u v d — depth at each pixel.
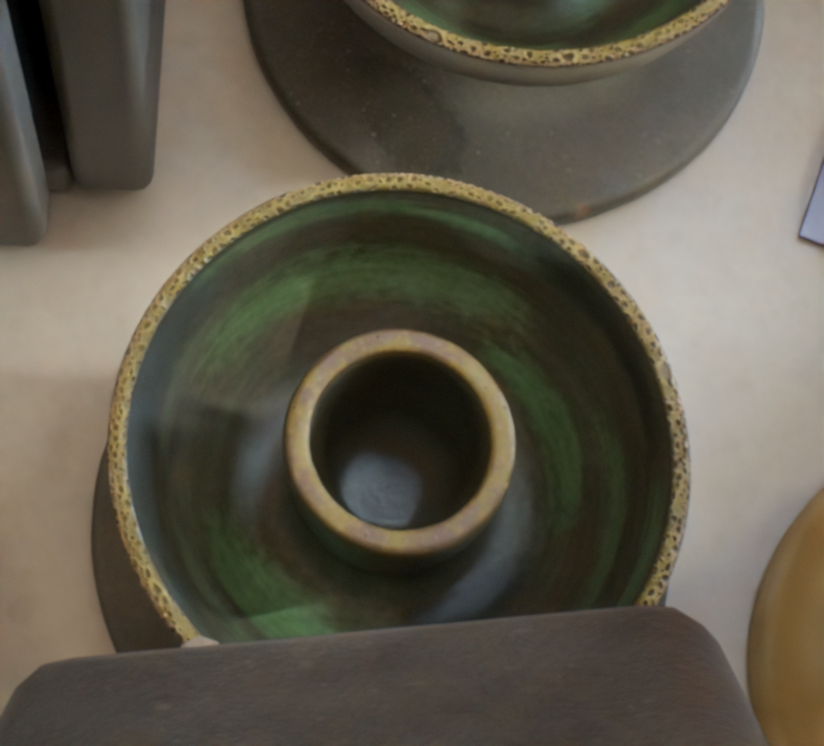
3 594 0.341
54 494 0.348
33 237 0.341
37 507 0.347
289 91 0.371
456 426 0.312
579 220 0.364
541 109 0.367
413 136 0.366
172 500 0.310
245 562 0.316
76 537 0.345
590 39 0.346
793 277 0.360
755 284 0.359
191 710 0.086
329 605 0.314
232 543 0.316
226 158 0.371
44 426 0.353
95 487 0.344
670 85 0.369
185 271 0.307
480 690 0.084
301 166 0.370
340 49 0.373
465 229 0.315
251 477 0.322
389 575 0.311
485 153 0.365
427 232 0.318
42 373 0.356
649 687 0.082
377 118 0.368
